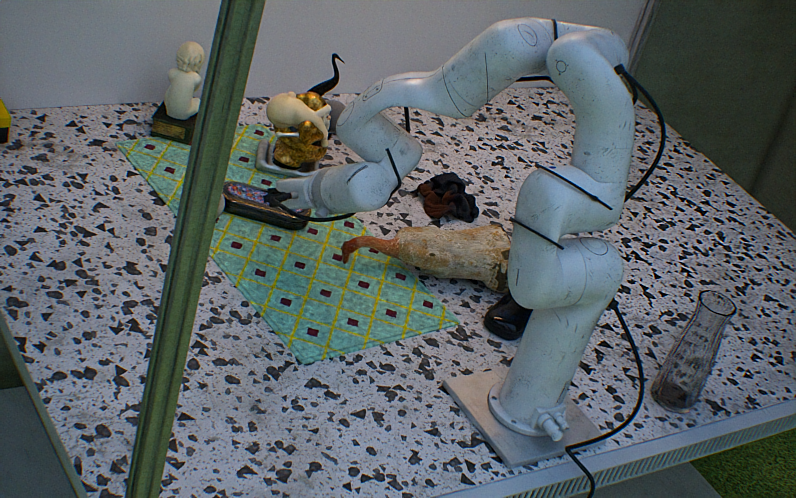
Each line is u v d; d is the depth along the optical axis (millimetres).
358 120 1899
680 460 2058
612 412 2053
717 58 3467
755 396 2198
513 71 1808
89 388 1776
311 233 2250
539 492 1876
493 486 1837
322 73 2676
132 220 2145
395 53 2747
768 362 2301
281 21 2542
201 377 1862
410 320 2113
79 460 1656
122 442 1707
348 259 2187
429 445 1871
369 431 1862
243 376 1890
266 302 2049
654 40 3287
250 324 1997
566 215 1727
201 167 1226
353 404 1904
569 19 2958
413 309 2141
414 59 2785
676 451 2030
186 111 2373
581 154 1763
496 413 1941
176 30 2425
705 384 2188
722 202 2797
